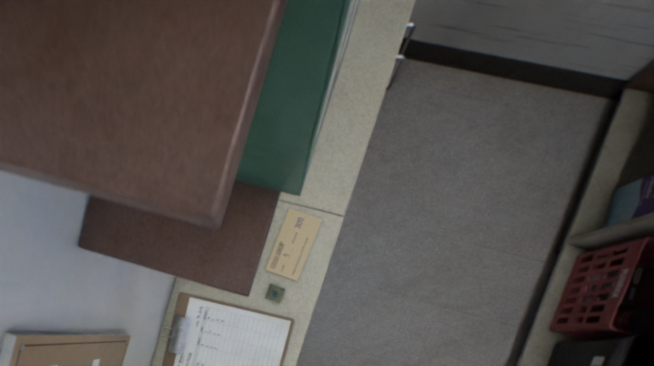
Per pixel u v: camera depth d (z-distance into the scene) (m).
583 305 1.445
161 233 0.486
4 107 0.170
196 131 0.158
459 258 1.728
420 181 1.734
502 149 1.678
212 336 1.004
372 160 1.758
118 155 0.163
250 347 0.991
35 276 0.447
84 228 0.501
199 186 0.159
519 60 1.561
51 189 0.428
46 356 0.487
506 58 1.568
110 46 0.161
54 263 0.476
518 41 1.484
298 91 0.269
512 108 1.663
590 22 1.338
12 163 0.172
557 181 1.654
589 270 1.470
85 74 0.163
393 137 1.740
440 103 1.703
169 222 0.484
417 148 1.728
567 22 1.361
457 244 1.726
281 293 0.971
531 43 1.477
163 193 0.161
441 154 1.715
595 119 1.620
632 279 1.365
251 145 0.368
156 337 1.033
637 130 1.501
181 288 1.013
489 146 1.685
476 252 1.717
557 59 1.510
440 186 1.723
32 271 0.439
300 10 0.204
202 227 0.478
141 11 0.158
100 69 0.162
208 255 0.479
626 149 1.510
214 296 1.001
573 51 1.459
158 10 0.157
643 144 1.501
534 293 1.692
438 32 1.547
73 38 0.163
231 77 0.154
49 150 0.168
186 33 0.156
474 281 1.725
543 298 1.591
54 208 0.443
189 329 1.012
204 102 0.157
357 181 1.773
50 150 0.168
